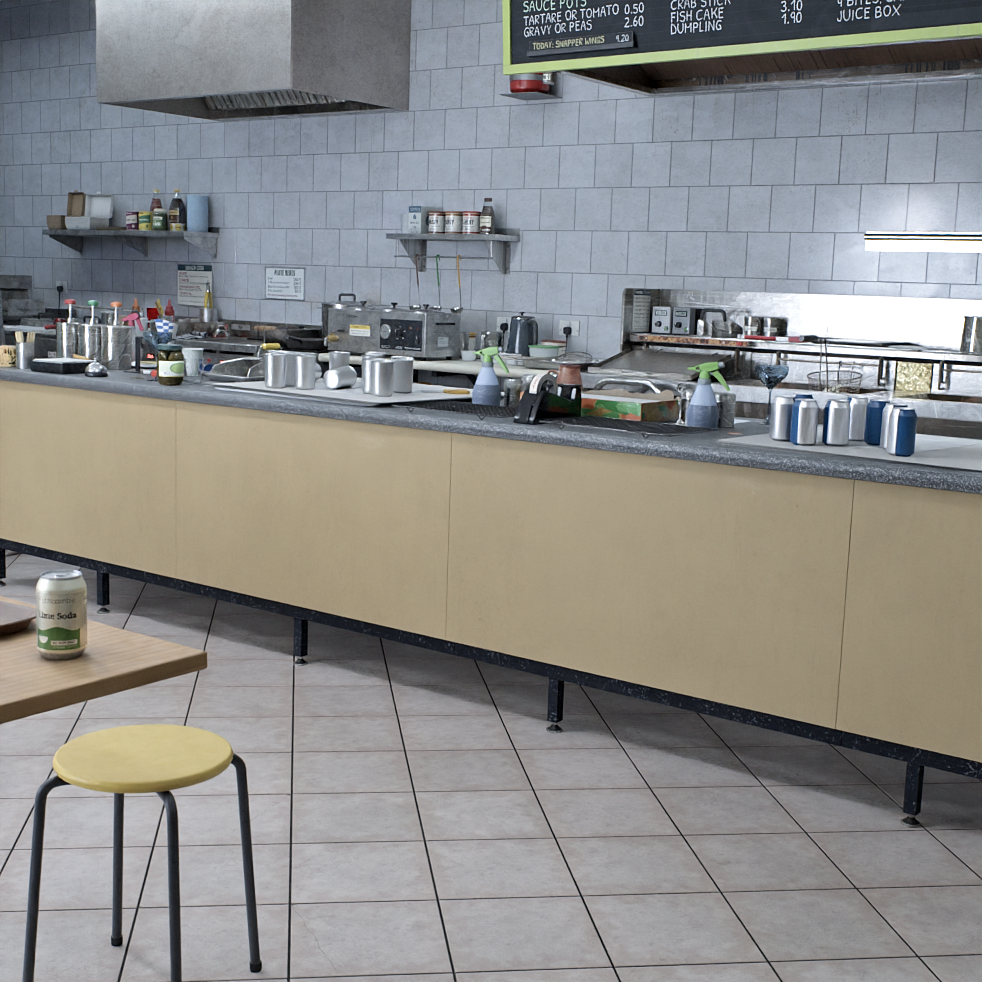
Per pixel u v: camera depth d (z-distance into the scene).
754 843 3.196
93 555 5.031
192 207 7.998
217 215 8.104
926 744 3.237
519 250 6.857
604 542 3.712
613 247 6.535
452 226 6.907
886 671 3.277
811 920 2.814
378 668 4.521
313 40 6.564
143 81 7.074
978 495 3.105
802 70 5.887
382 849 3.090
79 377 4.976
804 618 3.388
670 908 2.846
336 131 7.490
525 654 3.908
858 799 3.497
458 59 6.958
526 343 6.622
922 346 5.691
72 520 5.084
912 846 3.210
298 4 6.457
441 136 7.071
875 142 5.739
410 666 4.557
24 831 3.121
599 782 3.554
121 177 8.576
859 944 2.717
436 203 7.135
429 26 7.045
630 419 4.000
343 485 4.258
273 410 4.372
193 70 6.848
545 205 6.738
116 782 2.225
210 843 3.090
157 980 2.486
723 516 3.491
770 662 3.455
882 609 3.267
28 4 8.944
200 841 3.099
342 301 7.221
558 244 6.717
